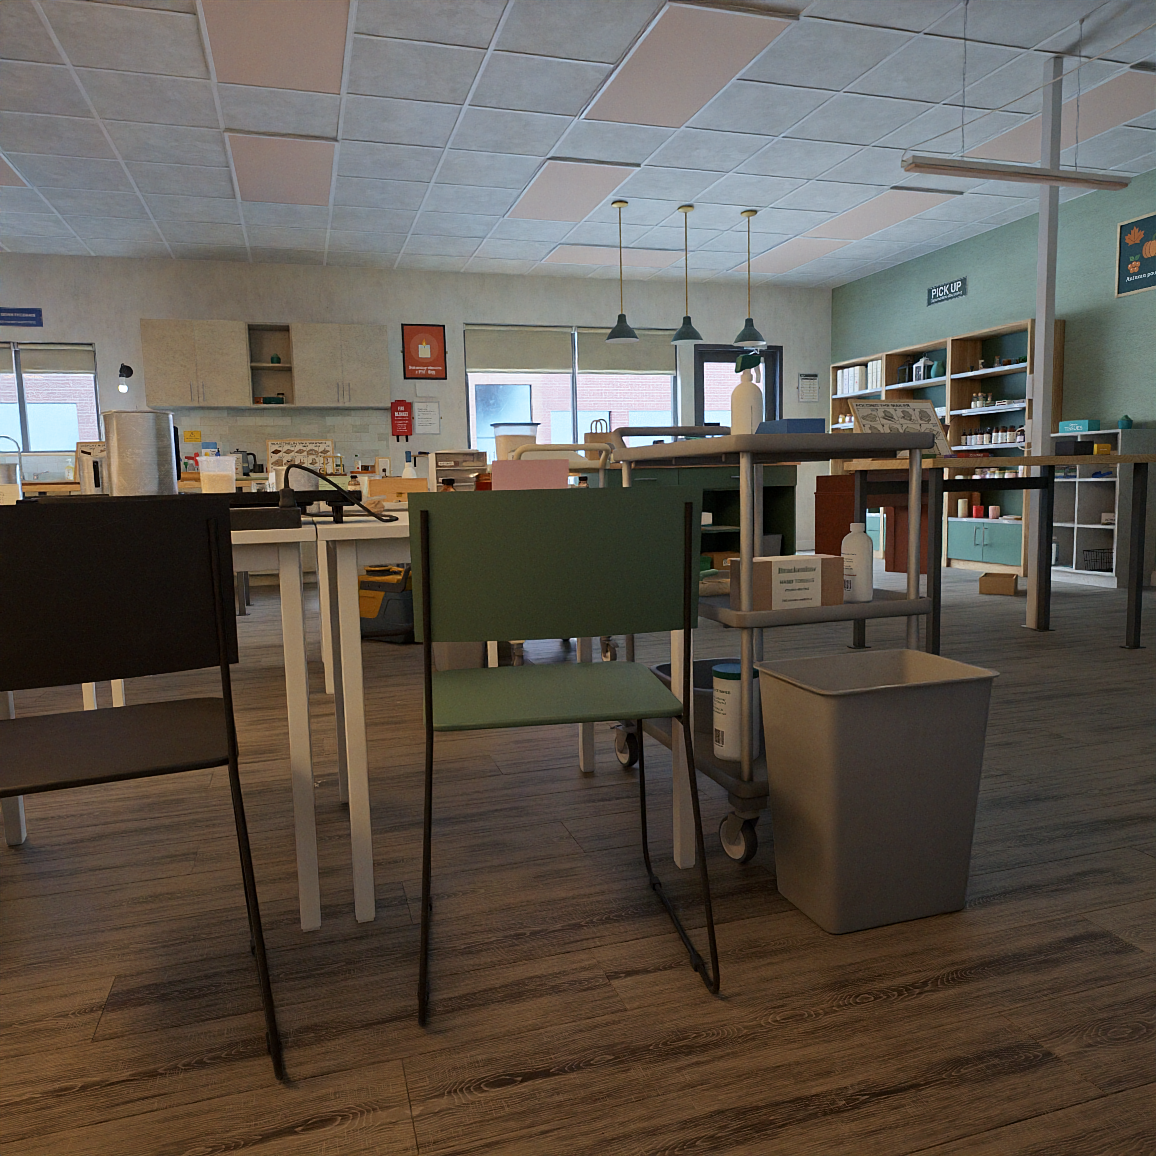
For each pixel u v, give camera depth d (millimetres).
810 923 1600
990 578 5762
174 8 3574
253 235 6812
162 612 1077
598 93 4424
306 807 1591
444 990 1418
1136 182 5923
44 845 2043
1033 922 1583
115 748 1240
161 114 4578
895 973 1433
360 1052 1268
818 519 6409
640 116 4726
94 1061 1263
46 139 4863
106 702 3416
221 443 7650
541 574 1238
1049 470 4318
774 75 4310
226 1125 1129
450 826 2094
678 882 1775
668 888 1750
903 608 1853
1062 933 1543
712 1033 1291
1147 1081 1167
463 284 8175
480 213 6401
